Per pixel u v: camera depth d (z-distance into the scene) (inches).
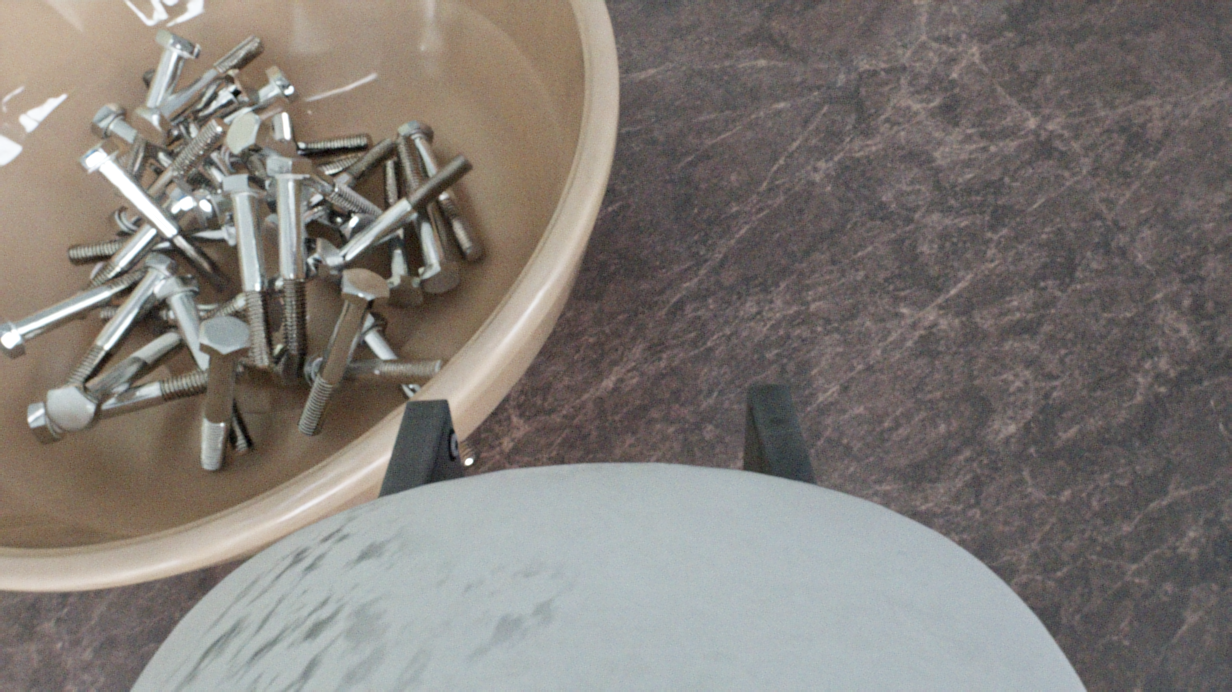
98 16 9.62
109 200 9.98
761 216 9.47
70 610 8.66
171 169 9.07
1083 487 7.67
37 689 8.34
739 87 10.34
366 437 5.82
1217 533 7.33
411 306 8.72
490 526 2.13
